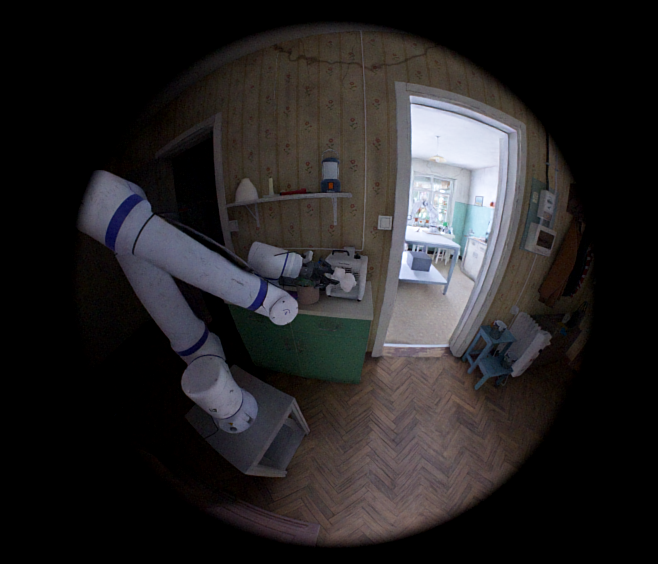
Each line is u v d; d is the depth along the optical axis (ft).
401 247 3.245
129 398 2.243
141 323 5.164
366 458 2.325
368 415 3.240
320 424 3.073
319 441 2.705
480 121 1.741
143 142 2.351
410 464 2.057
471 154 6.651
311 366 3.665
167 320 1.163
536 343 2.380
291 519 1.046
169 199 3.557
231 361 4.517
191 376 1.180
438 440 2.386
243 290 1.270
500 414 2.366
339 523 1.109
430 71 1.311
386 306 3.923
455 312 6.568
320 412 3.348
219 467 1.796
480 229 10.049
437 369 4.178
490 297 3.306
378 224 3.083
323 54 1.427
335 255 2.912
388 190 2.763
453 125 4.275
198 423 1.362
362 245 3.346
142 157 2.637
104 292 3.217
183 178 6.622
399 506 1.293
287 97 2.035
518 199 2.088
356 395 3.751
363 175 2.706
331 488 1.776
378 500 1.482
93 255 2.581
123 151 2.385
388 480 1.834
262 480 1.789
